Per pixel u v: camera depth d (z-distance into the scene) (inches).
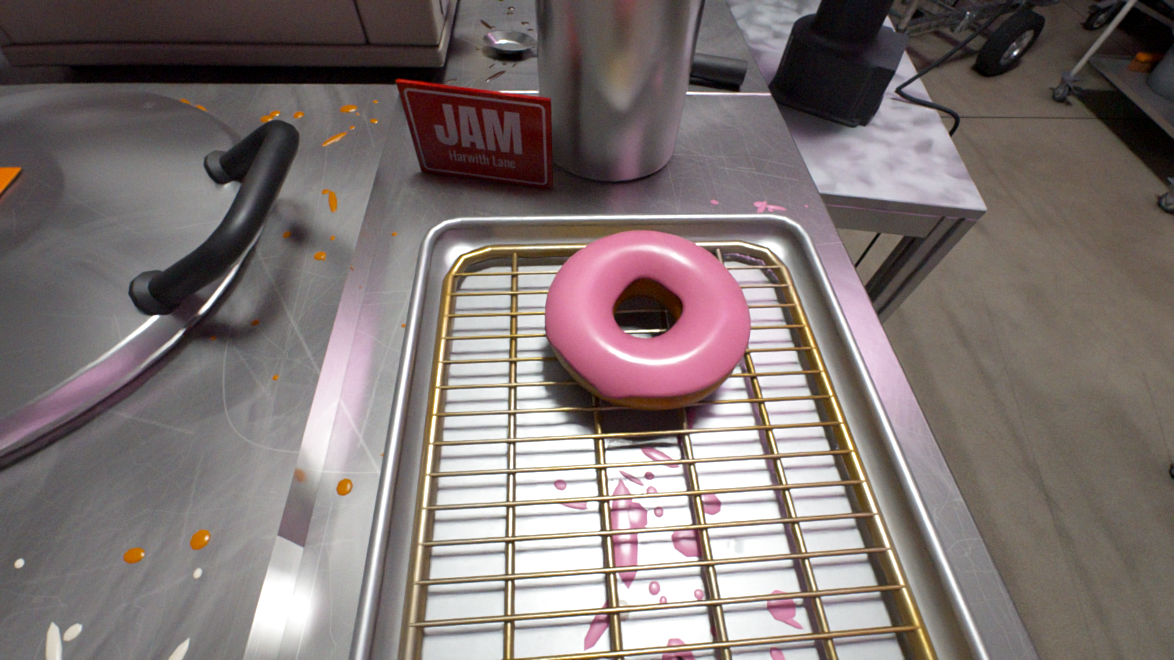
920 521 7.56
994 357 53.22
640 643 6.94
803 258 10.88
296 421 7.69
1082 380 52.06
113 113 10.59
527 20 17.21
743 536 7.81
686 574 7.47
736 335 8.11
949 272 60.04
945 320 55.79
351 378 9.12
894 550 7.40
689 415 8.91
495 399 8.96
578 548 7.61
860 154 24.16
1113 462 46.94
